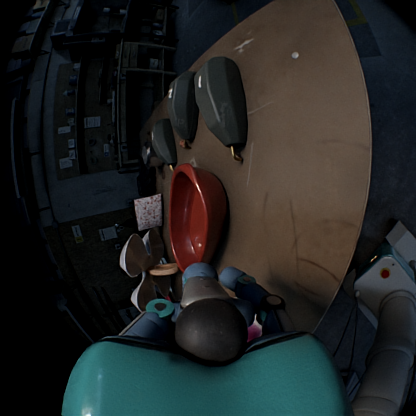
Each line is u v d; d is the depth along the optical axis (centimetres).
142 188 68.2
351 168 8.8
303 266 14.5
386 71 20.6
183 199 32.7
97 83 160.2
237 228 23.3
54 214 180.2
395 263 29.2
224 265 28.5
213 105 15.0
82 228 211.5
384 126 34.3
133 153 230.0
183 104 22.7
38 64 87.1
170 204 32.3
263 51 11.2
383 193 43.3
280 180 15.3
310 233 13.4
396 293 26.4
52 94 126.7
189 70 23.9
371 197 49.3
